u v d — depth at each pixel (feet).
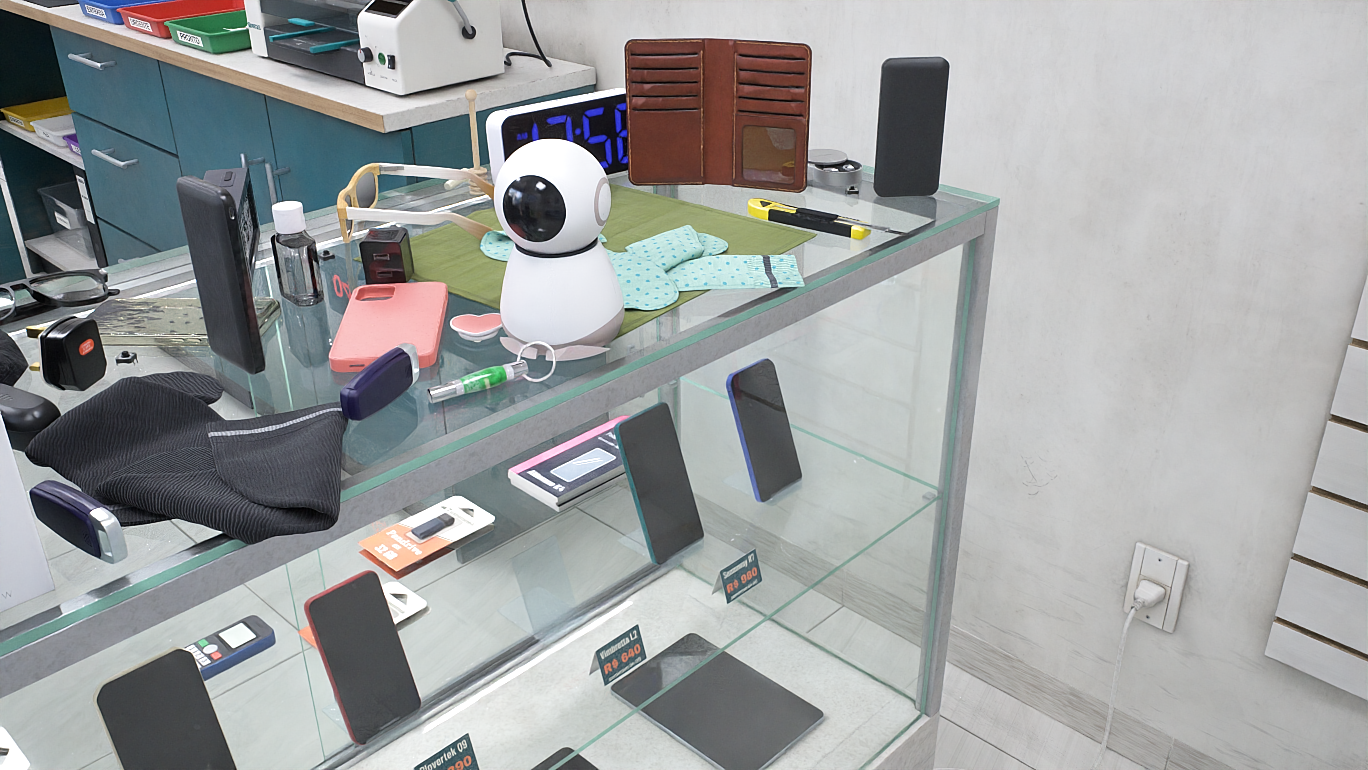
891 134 3.993
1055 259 5.319
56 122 10.871
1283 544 5.017
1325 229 4.478
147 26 7.923
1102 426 5.438
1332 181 4.405
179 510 2.321
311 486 2.388
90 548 2.219
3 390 2.629
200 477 2.449
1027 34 5.052
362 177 3.955
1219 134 4.634
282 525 2.314
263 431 2.654
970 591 6.341
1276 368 4.786
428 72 6.377
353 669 3.389
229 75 7.108
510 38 7.486
